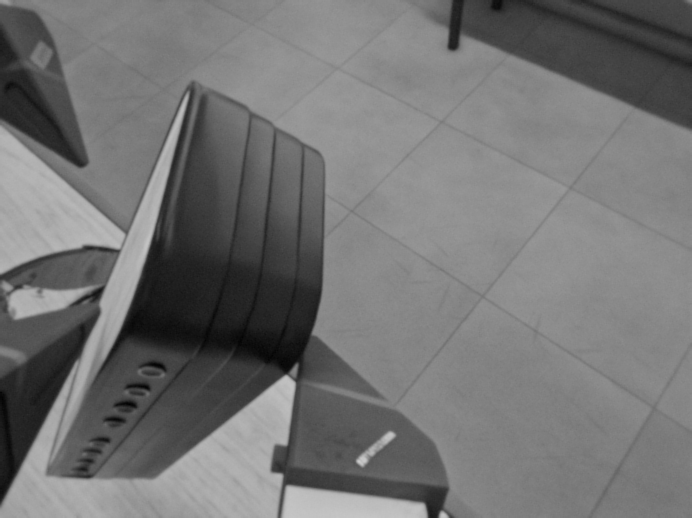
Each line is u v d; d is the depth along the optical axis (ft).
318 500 0.271
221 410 0.422
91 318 0.437
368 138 5.578
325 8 6.830
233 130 0.373
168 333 0.307
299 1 6.963
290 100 5.993
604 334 4.234
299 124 5.781
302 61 6.326
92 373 0.423
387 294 4.601
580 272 4.538
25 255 1.398
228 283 0.316
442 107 5.713
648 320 4.260
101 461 0.538
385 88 5.950
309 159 0.413
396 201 5.114
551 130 5.399
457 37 6.037
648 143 5.196
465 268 4.663
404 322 4.449
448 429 3.965
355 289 4.656
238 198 0.345
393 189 5.194
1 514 1.062
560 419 3.928
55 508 1.059
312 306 0.347
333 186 5.284
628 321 4.272
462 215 4.958
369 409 0.342
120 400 0.388
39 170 1.557
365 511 0.269
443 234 4.868
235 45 6.606
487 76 5.897
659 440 3.790
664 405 3.911
